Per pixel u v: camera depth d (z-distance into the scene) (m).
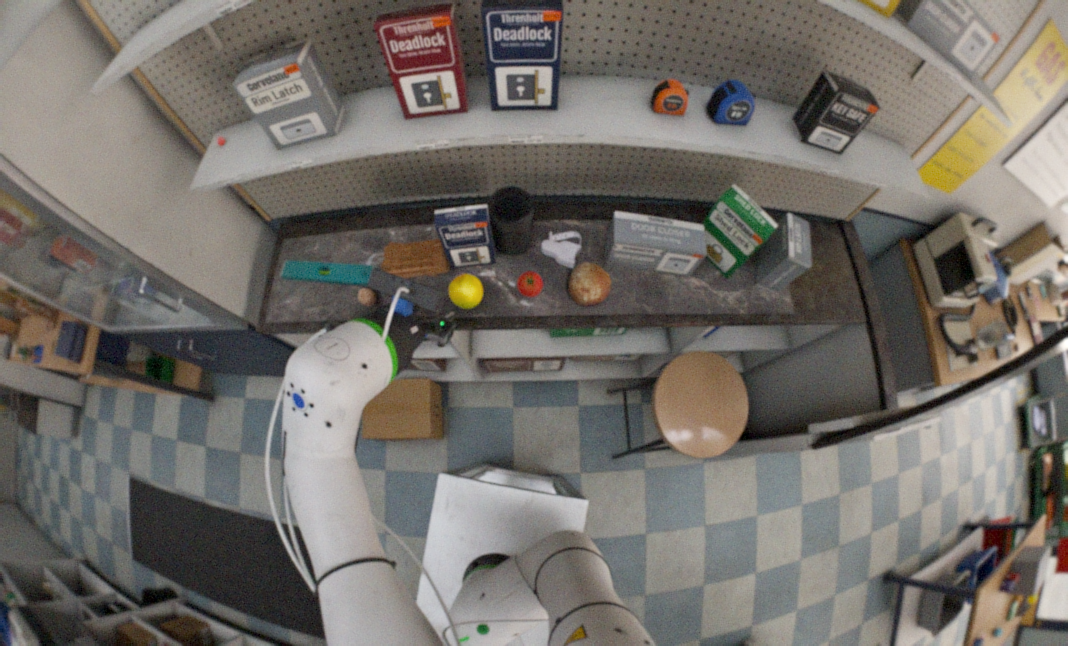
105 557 1.387
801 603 1.336
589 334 1.275
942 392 1.597
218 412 1.729
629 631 0.267
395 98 0.593
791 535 1.462
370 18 0.463
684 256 0.812
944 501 1.368
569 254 0.902
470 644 0.527
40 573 0.820
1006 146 0.391
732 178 0.848
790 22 0.410
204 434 1.691
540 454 1.651
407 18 0.391
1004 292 0.787
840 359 1.011
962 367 0.817
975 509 1.285
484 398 1.732
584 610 0.322
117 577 1.352
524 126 0.557
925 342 0.912
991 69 0.238
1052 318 0.891
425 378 1.542
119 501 1.534
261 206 0.914
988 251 0.698
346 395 0.400
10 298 0.800
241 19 0.395
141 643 0.796
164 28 0.269
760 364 1.488
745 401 1.041
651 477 1.601
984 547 1.059
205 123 0.587
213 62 0.454
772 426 1.423
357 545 0.354
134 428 1.693
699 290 0.893
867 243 1.083
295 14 0.421
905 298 1.017
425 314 0.893
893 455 1.521
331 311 0.904
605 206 0.972
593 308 0.886
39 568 0.829
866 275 0.900
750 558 1.449
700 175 0.852
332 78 0.568
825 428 0.765
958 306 0.868
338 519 0.369
